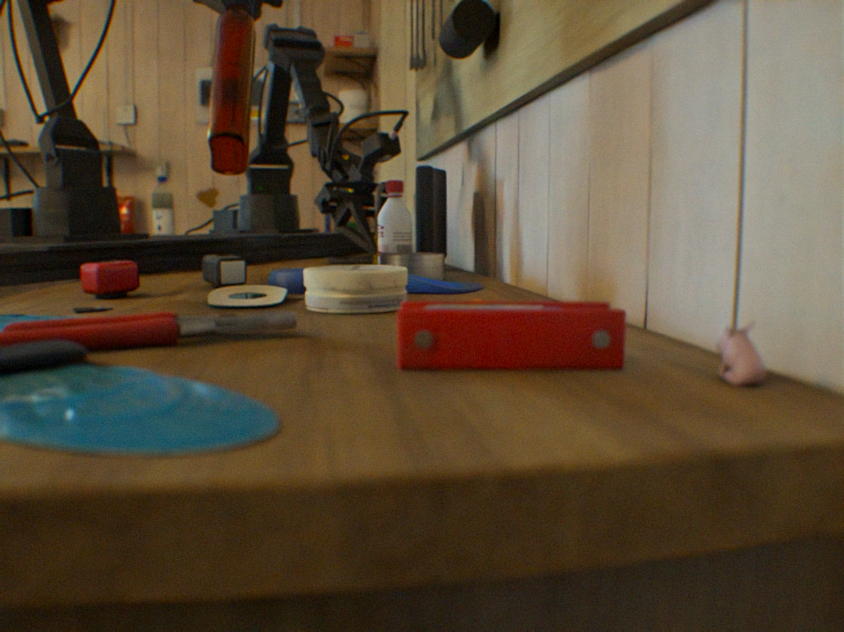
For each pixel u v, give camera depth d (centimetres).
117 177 278.8
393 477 18.4
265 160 140.6
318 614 20.2
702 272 41.0
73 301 59.8
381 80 242.4
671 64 43.3
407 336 31.1
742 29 35.4
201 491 17.5
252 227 140.3
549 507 19.3
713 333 40.0
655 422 23.1
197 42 276.0
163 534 17.5
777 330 33.9
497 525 19.1
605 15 48.7
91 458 19.1
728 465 20.2
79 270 84.9
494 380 29.4
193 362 33.0
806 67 30.6
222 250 110.5
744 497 20.5
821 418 23.2
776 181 33.5
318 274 50.8
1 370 27.9
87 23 266.7
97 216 97.7
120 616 19.1
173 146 281.1
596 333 31.0
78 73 269.3
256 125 285.9
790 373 32.9
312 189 294.4
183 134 281.1
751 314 36.1
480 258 98.6
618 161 52.1
